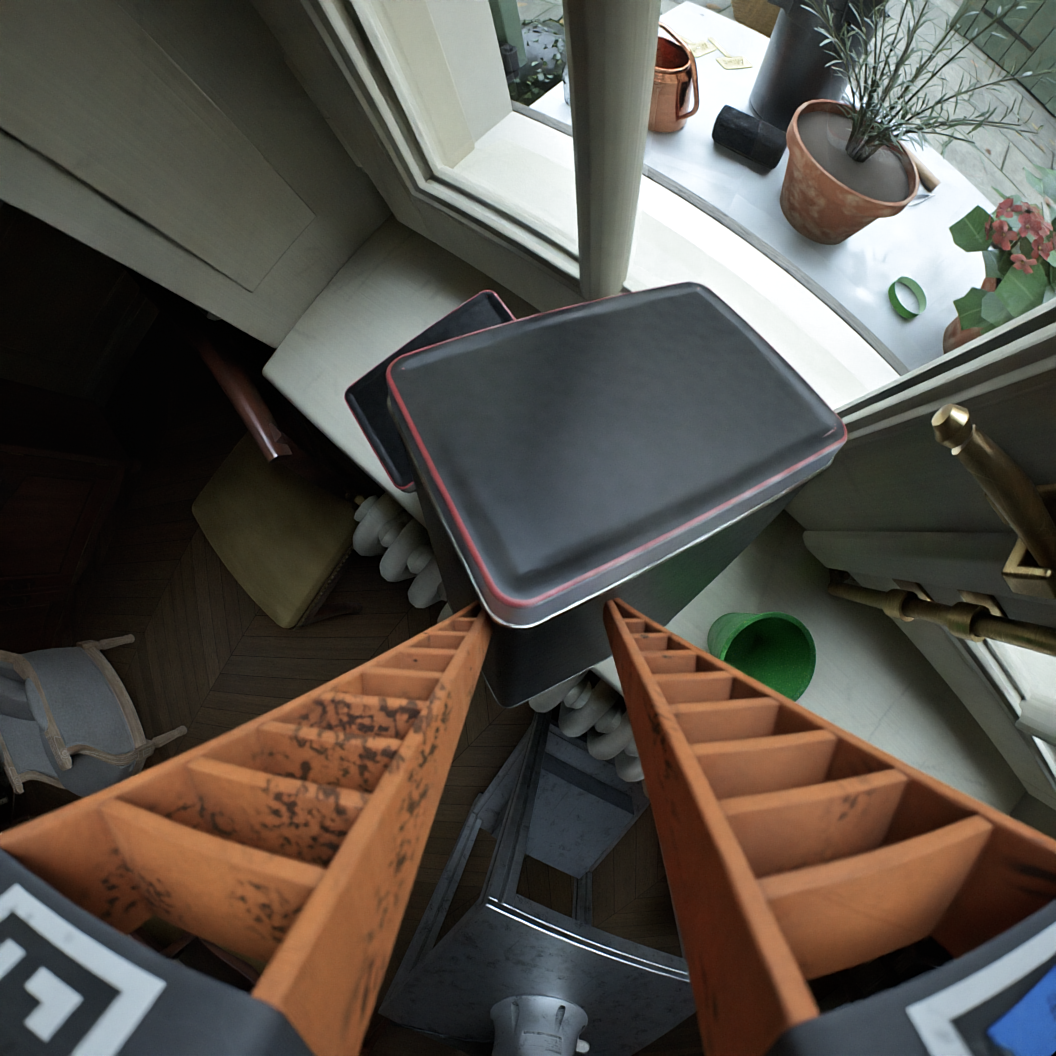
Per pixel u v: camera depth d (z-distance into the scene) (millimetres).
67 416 1334
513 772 1237
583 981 497
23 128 118
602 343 133
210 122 233
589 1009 494
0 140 111
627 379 126
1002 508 105
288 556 994
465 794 1406
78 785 1170
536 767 966
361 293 487
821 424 124
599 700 634
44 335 1179
